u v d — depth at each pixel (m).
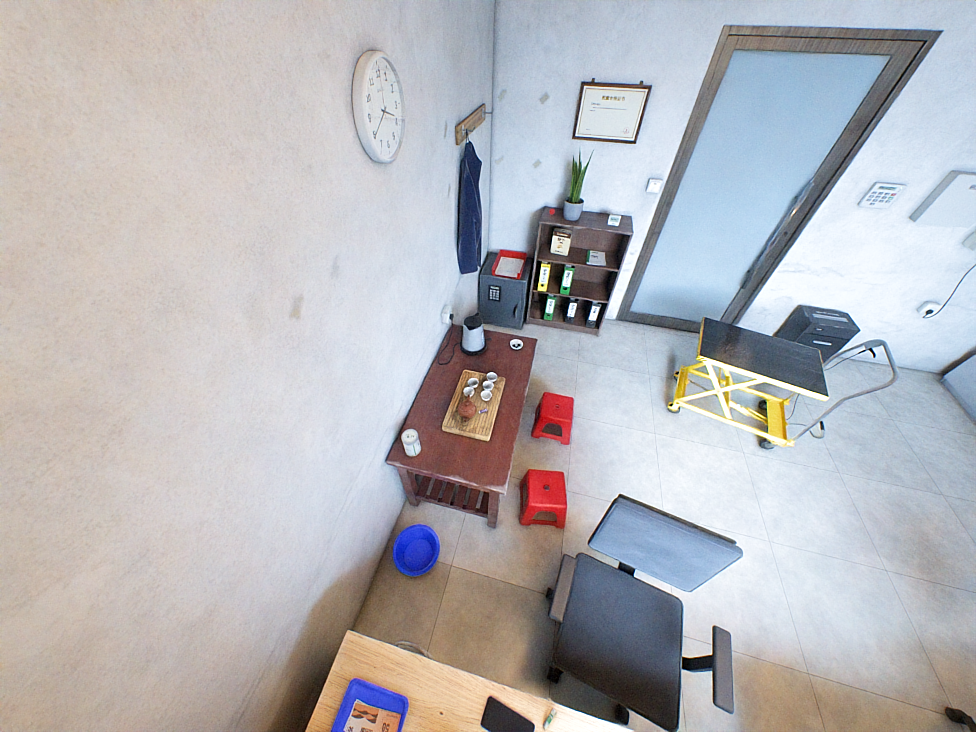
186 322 0.667
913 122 2.024
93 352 0.537
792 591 1.896
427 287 1.906
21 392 0.469
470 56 1.888
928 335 2.831
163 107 0.566
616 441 2.534
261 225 0.791
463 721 1.047
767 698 1.603
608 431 2.592
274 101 0.764
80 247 0.500
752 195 2.497
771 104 2.144
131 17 0.506
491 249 3.301
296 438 1.054
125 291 0.562
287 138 0.816
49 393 0.496
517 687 1.624
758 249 2.734
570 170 2.661
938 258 2.451
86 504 0.564
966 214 2.191
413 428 1.885
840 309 2.866
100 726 0.649
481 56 2.066
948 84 1.891
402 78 1.258
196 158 0.630
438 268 2.024
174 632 0.767
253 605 1.004
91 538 0.580
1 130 0.412
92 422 0.552
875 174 2.227
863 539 2.083
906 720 1.556
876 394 2.857
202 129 0.630
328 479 1.276
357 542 1.631
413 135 1.421
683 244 2.852
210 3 0.604
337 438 1.284
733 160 2.385
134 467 0.625
